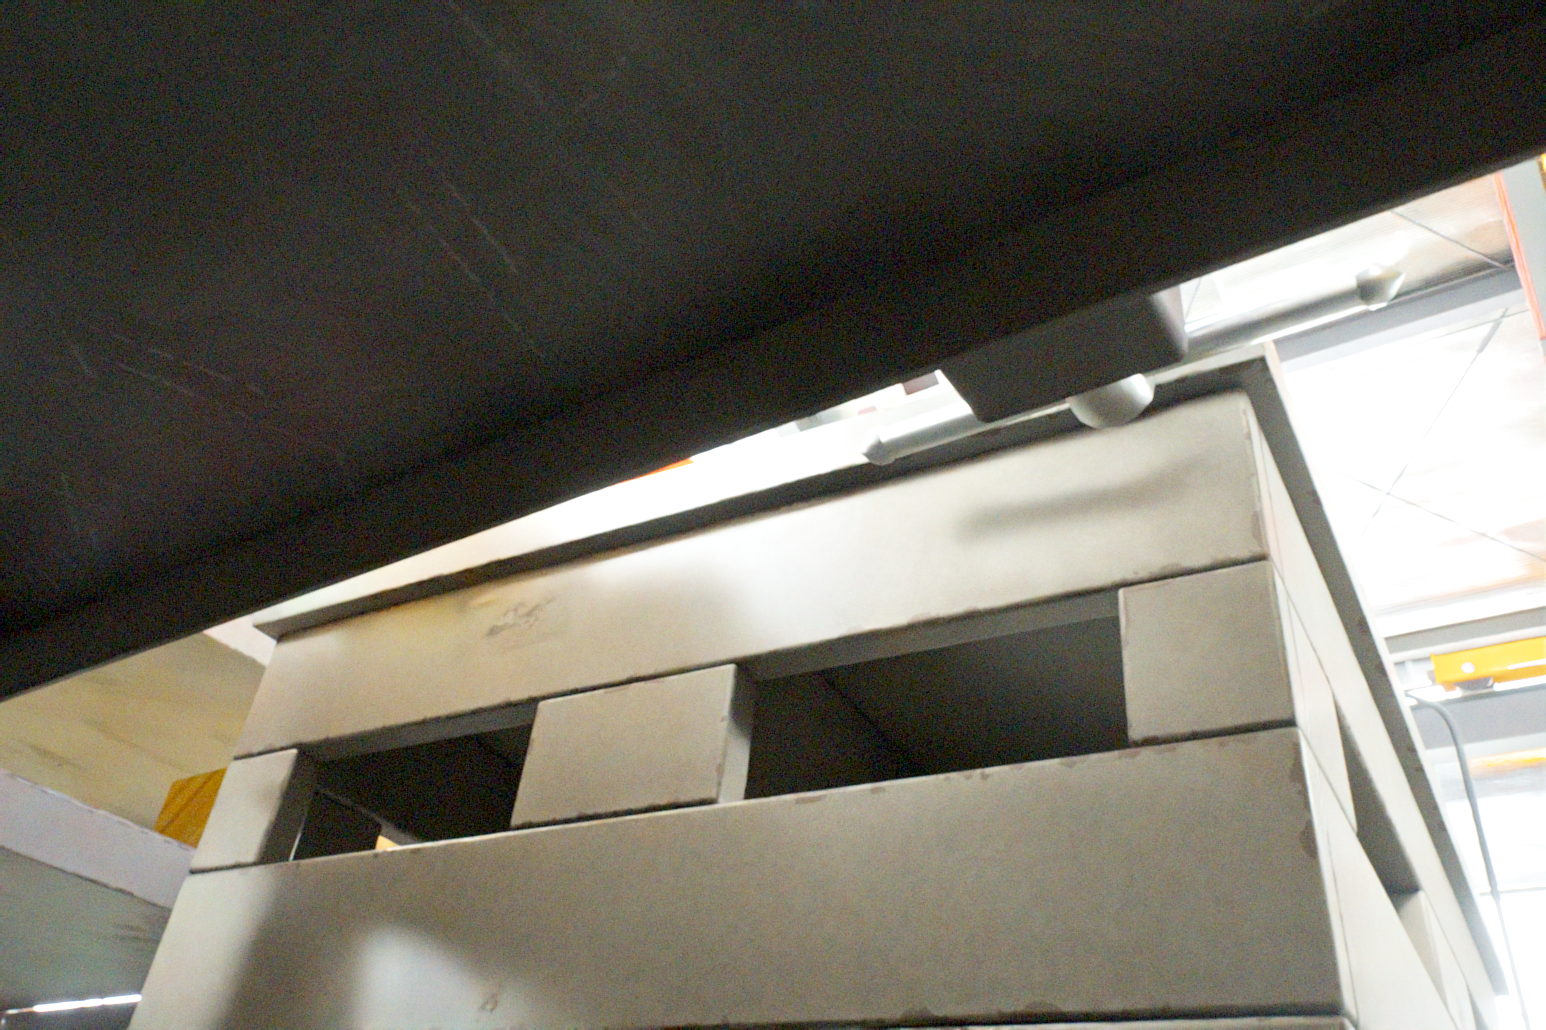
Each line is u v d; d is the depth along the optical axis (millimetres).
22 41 341
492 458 458
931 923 452
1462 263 8771
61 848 782
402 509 476
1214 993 390
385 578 740
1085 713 766
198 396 462
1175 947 404
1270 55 306
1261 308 466
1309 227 296
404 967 572
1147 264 320
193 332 433
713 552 624
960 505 558
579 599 657
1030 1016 416
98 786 1308
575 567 673
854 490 598
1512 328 8957
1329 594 629
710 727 559
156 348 442
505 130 349
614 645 623
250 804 703
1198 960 398
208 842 703
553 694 626
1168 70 312
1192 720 445
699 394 404
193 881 690
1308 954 383
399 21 324
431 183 367
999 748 818
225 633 917
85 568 578
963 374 470
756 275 384
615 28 319
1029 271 344
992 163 341
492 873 577
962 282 358
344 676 726
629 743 579
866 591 558
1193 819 425
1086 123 327
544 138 349
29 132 367
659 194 362
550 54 327
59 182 382
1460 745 752
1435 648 10288
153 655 1038
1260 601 457
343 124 353
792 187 354
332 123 353
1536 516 9800
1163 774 439
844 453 597
